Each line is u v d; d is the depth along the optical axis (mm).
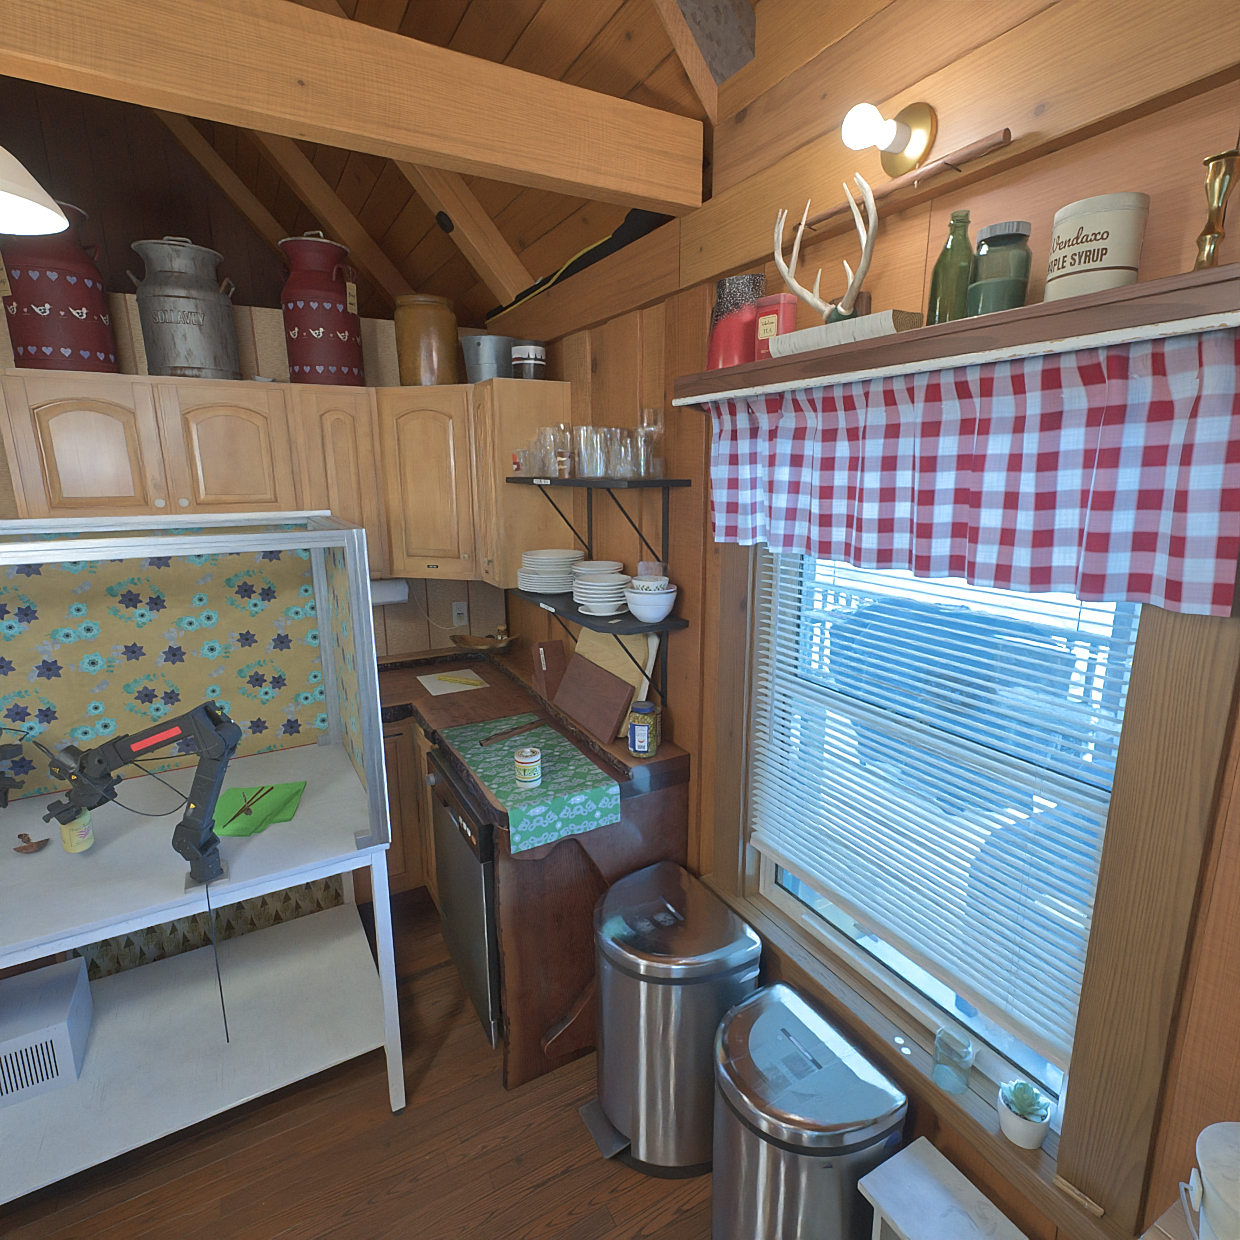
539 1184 1836
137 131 4398
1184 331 810
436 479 2741
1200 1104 1042
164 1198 1819
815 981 1696
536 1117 2019
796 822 1813
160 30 1204
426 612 3327
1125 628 1083
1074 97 1010
